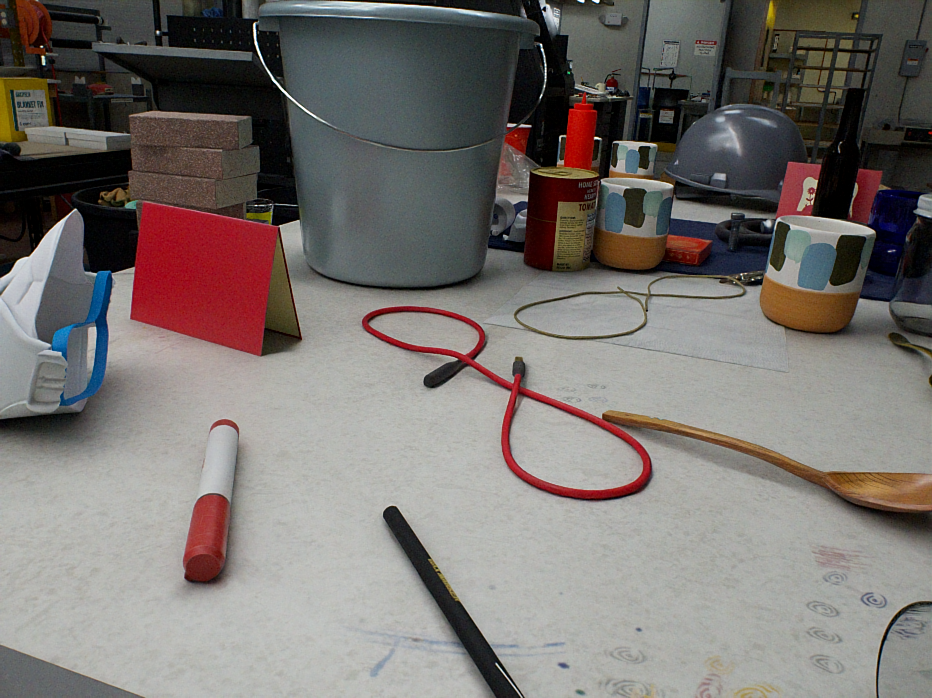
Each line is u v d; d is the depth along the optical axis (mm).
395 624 324
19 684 278
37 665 287
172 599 330
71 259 517
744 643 325
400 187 751
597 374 608
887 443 519
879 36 6326
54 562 349
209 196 733
